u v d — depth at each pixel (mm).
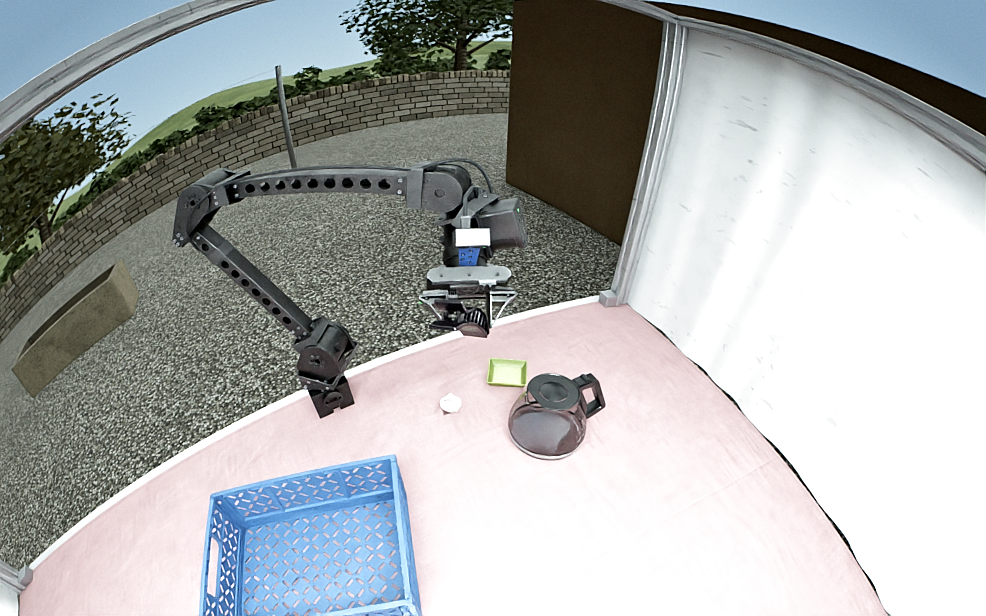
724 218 606
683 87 378
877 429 568
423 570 708
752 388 821
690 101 406
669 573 714
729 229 613
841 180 298
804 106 192
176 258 2850
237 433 825
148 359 2135
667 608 690
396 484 622
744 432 853
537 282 2334
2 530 1632
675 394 887
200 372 2030
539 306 2220
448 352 917
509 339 940
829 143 237
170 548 717
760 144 383
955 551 472
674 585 706
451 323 479
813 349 617
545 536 736
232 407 1901
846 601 699
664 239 780
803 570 723
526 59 1638
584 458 803
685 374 918
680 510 764
